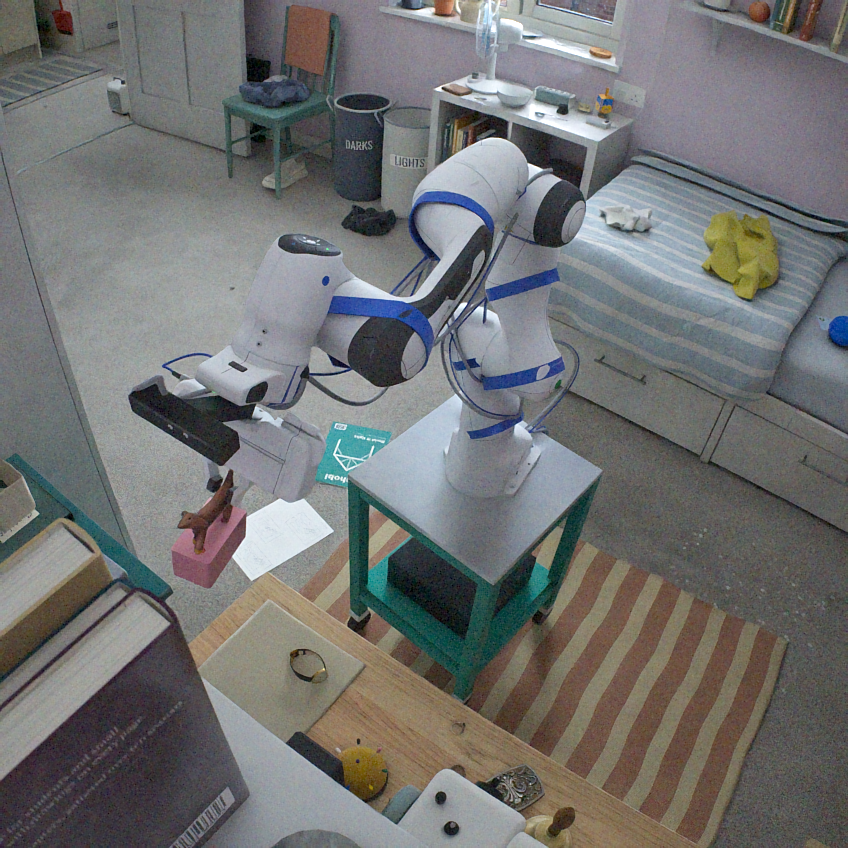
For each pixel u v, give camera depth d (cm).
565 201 101.7
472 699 187.4
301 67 364.1
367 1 334.1
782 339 211.2
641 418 261.7
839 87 236.9
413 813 72.3
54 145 416.4
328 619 118.8
